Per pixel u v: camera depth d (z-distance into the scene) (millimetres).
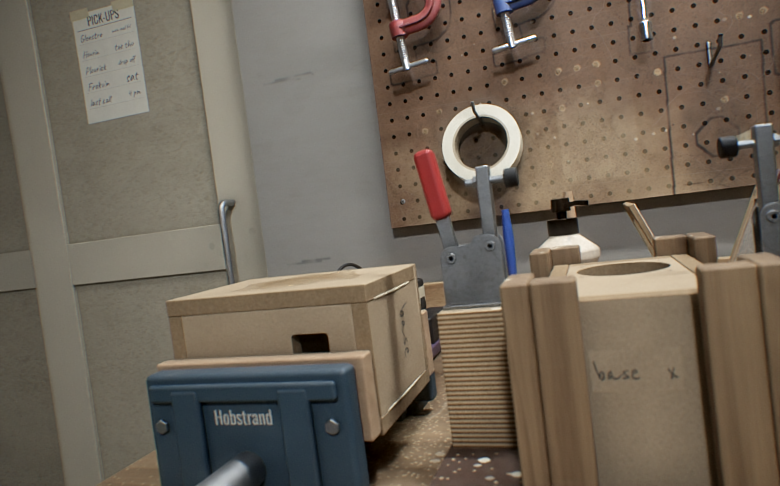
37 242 1136
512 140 753
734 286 248
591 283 335
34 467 1246
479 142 805
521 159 789
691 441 274
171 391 354
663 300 273
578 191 770
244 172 978
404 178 843
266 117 935
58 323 1136
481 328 354
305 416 325
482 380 357
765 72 692
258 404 340
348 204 902
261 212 952
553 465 278
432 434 439
